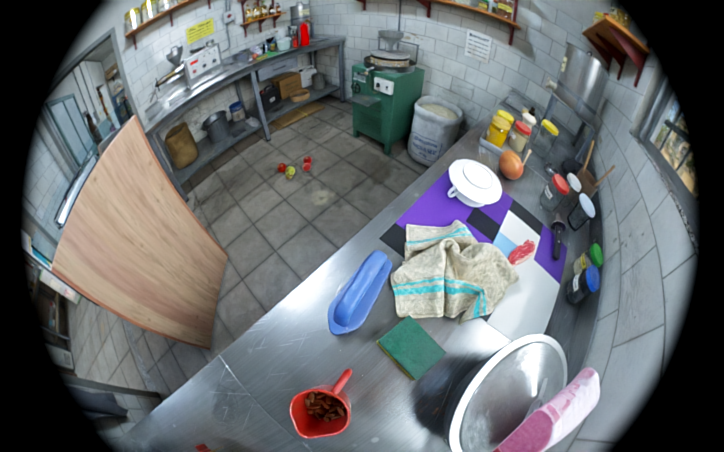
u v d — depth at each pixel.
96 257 0.292
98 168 0.286
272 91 1.997
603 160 0.478
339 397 0.226
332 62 2.210
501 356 0.230
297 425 0.197
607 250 0.321
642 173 0.164
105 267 0.339
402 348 0.324
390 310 0.393
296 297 0.405
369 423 0.267
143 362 0.764
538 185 0.587
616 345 0.113
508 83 1.142
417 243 0.435
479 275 0.393
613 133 0.370
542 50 0.709
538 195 0.561
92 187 0.267
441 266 0.382
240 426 0.230
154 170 0.649
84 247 0.227
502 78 1.152
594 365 0.148
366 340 0.362
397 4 1.186
